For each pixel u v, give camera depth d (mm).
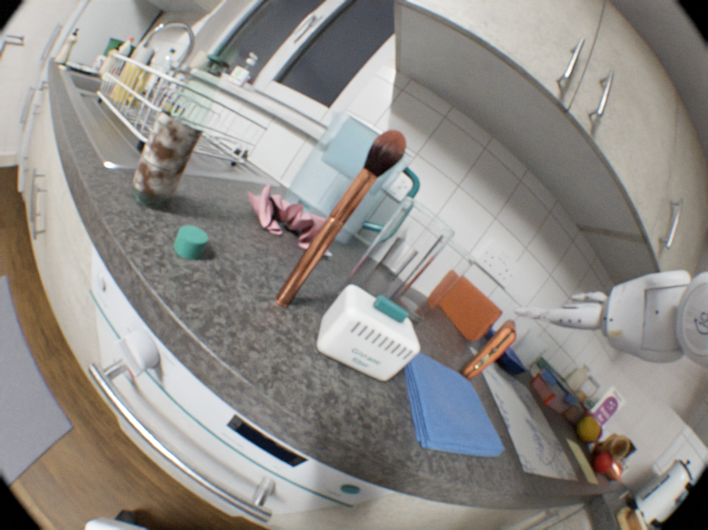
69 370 360
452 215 633
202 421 177
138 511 188
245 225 293
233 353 128
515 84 312
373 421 145
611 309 157
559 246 581
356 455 117
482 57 307
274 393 122
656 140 186
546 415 350
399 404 177
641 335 108
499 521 189
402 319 191
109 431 344
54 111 133
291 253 313
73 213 196
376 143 162
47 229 254
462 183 610
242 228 280
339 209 176
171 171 172
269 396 118
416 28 336
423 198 638
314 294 259
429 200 636
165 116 141
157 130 145
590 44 187
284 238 341
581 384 526
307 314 218
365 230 684
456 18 258
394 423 153
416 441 144
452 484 114
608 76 177
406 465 118
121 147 221
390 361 179
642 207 243
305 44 703
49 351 319
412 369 218
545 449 208
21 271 323
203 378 125
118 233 126
